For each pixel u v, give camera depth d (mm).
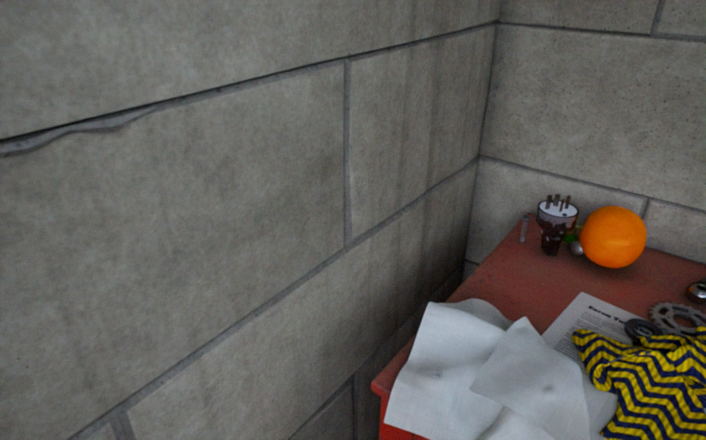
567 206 639
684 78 588
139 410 365
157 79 296
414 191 638
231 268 401
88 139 274
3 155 239
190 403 409
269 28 356
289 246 455
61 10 243
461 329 483
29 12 232
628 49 612
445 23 567
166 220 334
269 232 426
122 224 308
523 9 669
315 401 589
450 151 695
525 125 734
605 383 459
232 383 447
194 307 380
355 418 711
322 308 537
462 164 748
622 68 625
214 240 376
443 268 816
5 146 239
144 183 312
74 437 330
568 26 644
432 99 601
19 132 244
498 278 617
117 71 275
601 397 450
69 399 314
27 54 236
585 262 650
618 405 437
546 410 390
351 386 661
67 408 315
